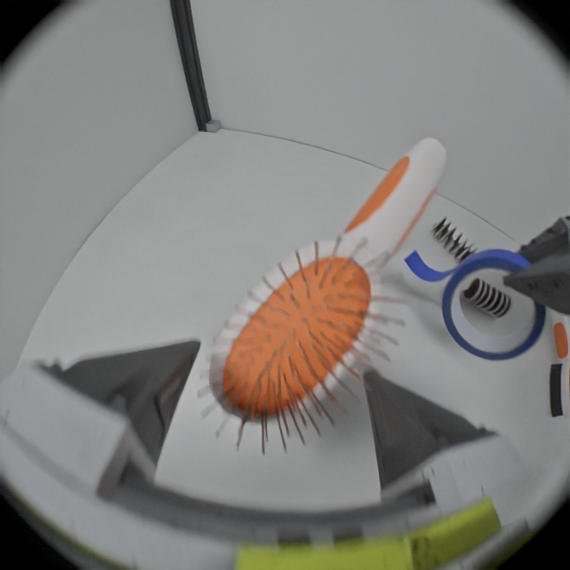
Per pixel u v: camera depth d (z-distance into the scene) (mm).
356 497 174
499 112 190
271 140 456
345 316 107
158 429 58
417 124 298
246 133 474
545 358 226
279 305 105
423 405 76
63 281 293
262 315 105
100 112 237
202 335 263
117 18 131
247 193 372
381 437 77
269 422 105
